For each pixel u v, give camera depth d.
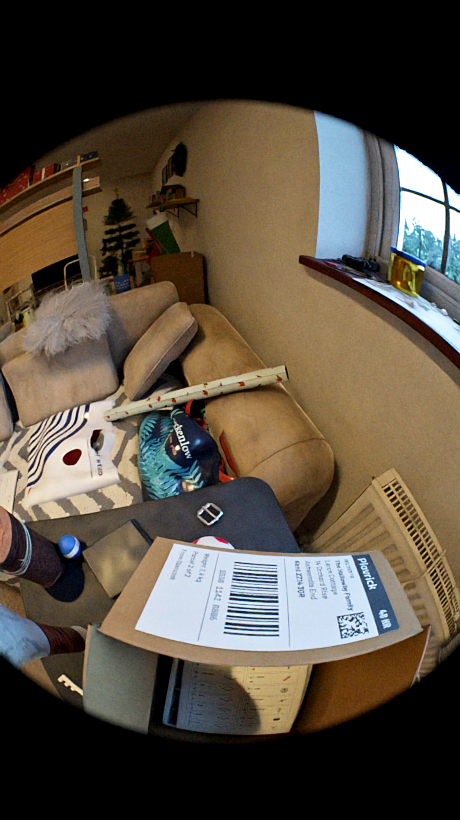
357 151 0.213
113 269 2.726
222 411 0.676
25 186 0.290
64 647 0.138
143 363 0.843
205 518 0.367
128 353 1.045
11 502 0.593
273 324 0.804
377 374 0.450
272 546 0.335
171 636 0.094
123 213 2.179
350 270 0.417
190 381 0.859
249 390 0.671
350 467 0.617
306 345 0.668
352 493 0.627
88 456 0.702
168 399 0.729
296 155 0.303
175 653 0.083
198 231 1.182
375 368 0.450
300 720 0.094
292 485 0.528
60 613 0.228
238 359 0.772
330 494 0.743
